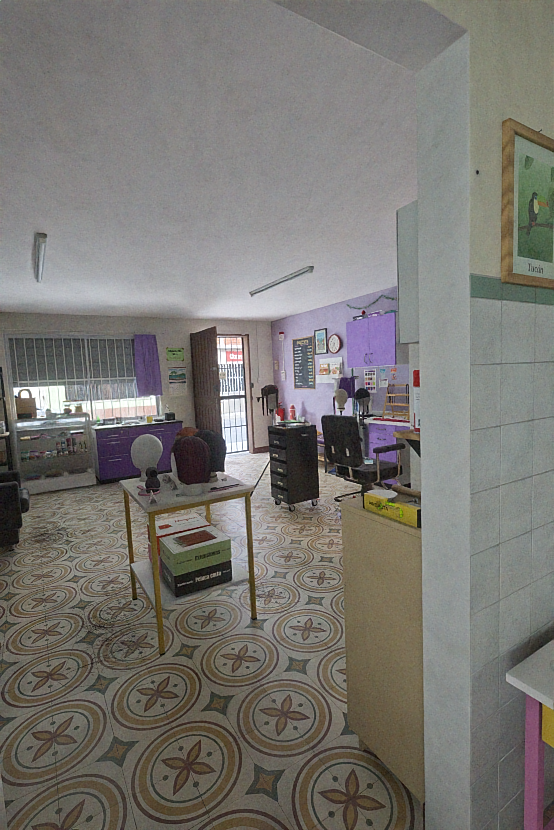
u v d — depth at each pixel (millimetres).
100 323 5956
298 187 2229
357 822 1230
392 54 916
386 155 1943
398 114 1639
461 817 1058
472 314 916
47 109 1514
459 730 1039
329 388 6128
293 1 776
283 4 781
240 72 1376
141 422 6093
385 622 1283
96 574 2935
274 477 4176
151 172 1999
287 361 7049
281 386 7289
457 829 1072
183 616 2357
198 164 1945
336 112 1608
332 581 2678
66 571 3006
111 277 3896
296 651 2011
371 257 3633
